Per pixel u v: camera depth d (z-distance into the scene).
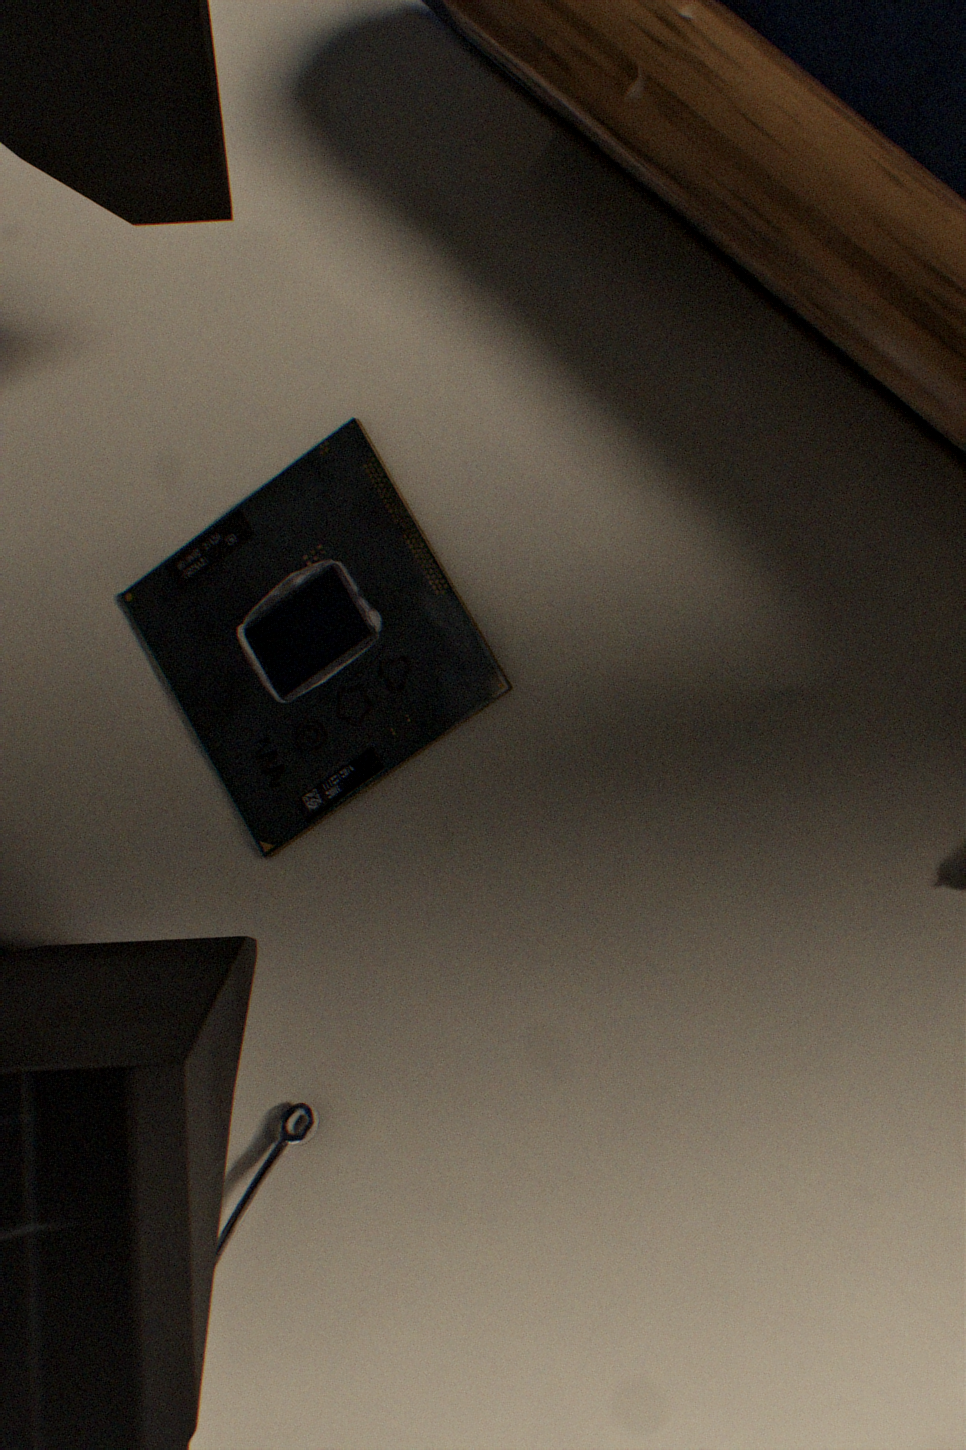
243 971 0.150
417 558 0.200
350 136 0.202
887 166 0.160
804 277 0.162
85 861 0.213
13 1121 0.093
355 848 0.204
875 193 0.159
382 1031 0.204
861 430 0.189
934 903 0.188
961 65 1.059
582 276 0.196
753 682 0.192
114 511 0.211
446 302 0.200
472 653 0.199
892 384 0.164
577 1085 0.198
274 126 0.205
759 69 0.162
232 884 0.208
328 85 0.203
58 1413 0.094
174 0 0.139
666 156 0.165
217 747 0.207
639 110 0.165
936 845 0.188
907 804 0.188
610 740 0.196
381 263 0.202
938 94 1.063
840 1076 0.191
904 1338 0.190
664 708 0.195
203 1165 0.109
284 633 0.204
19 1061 0.102
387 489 0.201
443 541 0.201
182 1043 0.105
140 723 0.211
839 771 0.190
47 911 0.215
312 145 0.204
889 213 0.159
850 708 0.190
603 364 0.196
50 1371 0.094
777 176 0.161
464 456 0.200
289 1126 0.204
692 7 0.164
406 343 0.201
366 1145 0.205
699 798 0.194
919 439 0.187
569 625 0.197
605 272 0.195
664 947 0.195
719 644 0.193
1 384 0.214
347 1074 0.205
